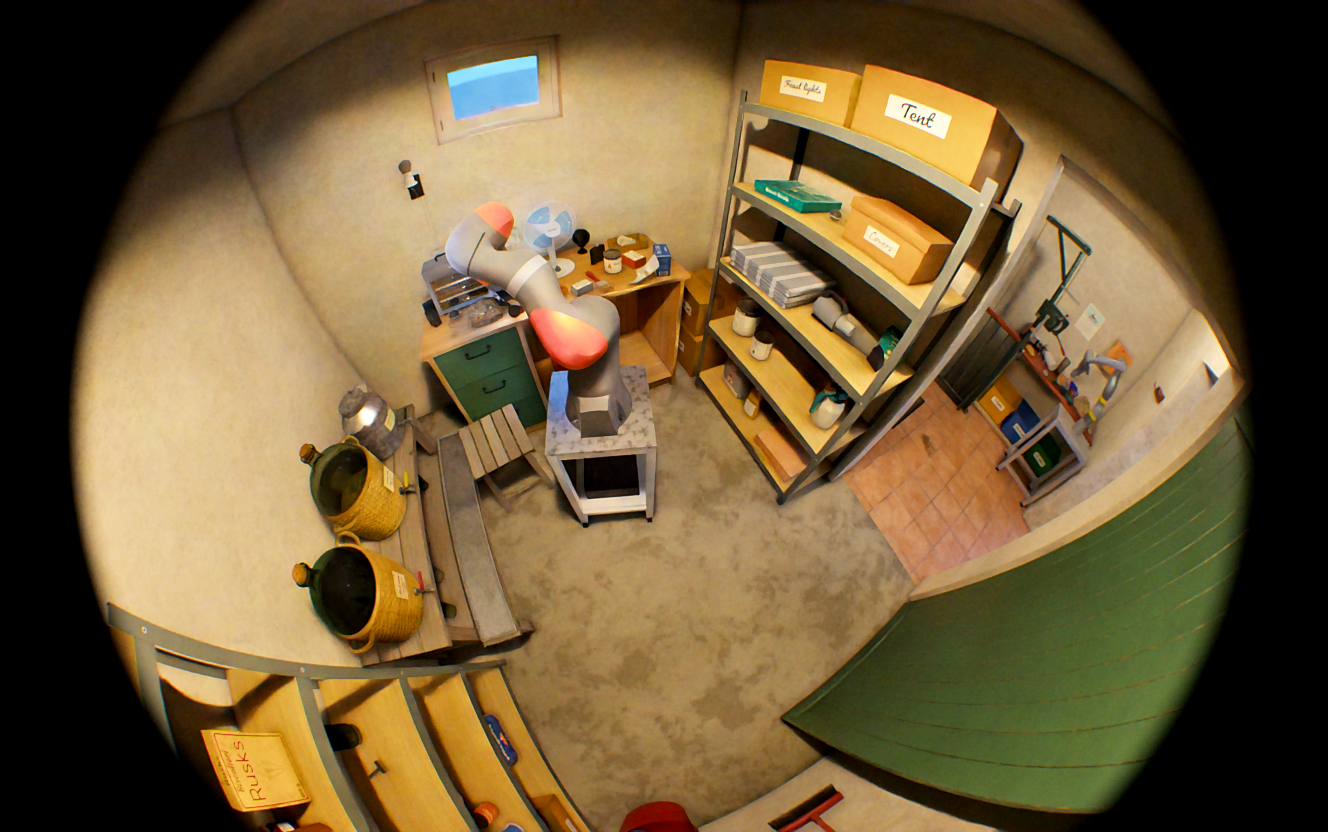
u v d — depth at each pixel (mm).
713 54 1066
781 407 1565
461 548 1334
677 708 1226
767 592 1578
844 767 846
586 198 1553
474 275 765
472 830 320
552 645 1371
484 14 539
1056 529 700
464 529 1388
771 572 1641
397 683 549
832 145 1033
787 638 1433
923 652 891
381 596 687
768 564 1667
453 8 444
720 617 1502
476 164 1129
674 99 1250
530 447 1500
